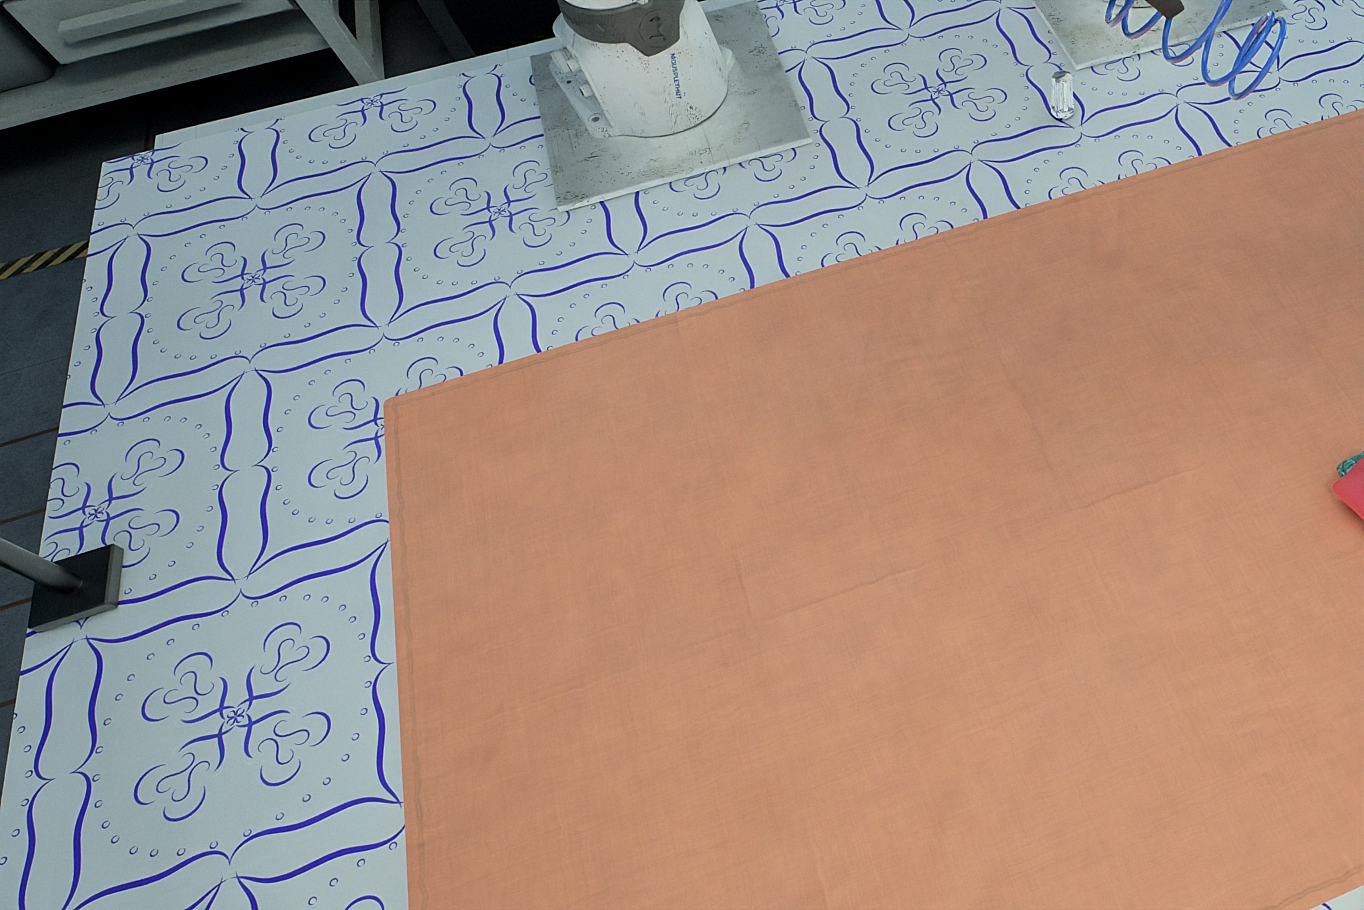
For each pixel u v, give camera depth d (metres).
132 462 0.858
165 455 0.861
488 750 0.719
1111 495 0.817
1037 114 1.064
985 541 0.798
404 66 2.303
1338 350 0.889
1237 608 0.763
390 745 0.723
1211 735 0.713
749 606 0.773
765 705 0.732
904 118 1.065
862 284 0.942
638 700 0.736
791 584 0.782
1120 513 0.808
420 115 1.088
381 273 0.967
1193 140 1.037
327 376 0.902
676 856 0.678
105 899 0.673
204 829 0.695
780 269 0.956
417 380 0.897
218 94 2.266
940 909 0.657
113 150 2.174
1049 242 0.965
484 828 0.690
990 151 1.035
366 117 1.089
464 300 0.946
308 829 0.693
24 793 0.711
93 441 0.871
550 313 0.935
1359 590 0.768
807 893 0.664
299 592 0.789
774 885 0.667
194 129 1.090
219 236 0.999
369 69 1.999
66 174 2.138
